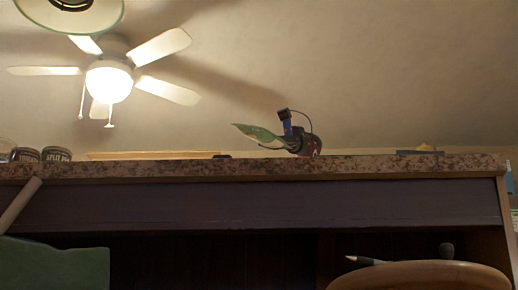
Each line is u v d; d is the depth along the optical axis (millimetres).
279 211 1424
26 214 1442
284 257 1679
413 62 3836
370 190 1438
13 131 4530
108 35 3582
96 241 1716
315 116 4366
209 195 1446
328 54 3765
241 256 1684
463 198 1423
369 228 1399
